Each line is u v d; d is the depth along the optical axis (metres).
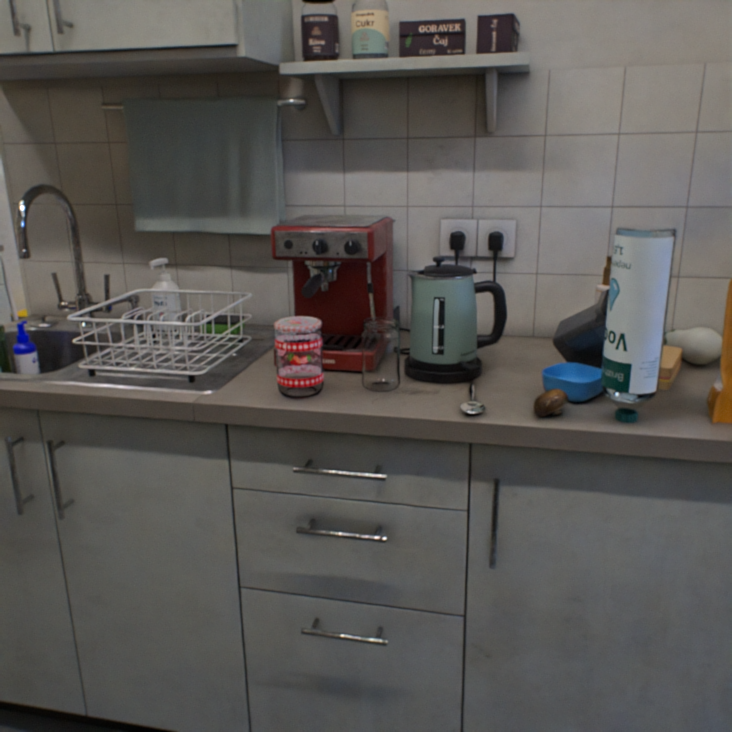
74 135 1.778
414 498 1.273
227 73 1.652
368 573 1.343
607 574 1.232
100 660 1.569
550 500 1.214
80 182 1.812
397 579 1.332
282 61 1.530
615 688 1.296
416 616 1.347
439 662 1.366
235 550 1.399
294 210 1.707
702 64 1.428
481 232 1.613
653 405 1.236
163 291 1.651
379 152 1.621
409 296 1.706
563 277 1.612
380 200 1.653
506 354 1.539
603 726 1.325
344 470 1.288
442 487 1.253
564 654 1.299
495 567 1.231
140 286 1.863
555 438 1.152
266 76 1.633
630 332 1.092
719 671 1.238
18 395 1.371
